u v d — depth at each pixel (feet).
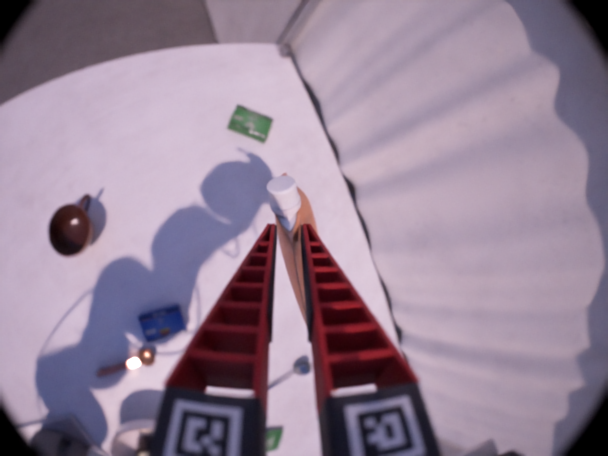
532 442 0.980
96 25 3.080
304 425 1.833
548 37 0.560
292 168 2.203
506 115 1.036
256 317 0.239
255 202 1.987
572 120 0.668
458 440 1.937
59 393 0.904
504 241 1.276
